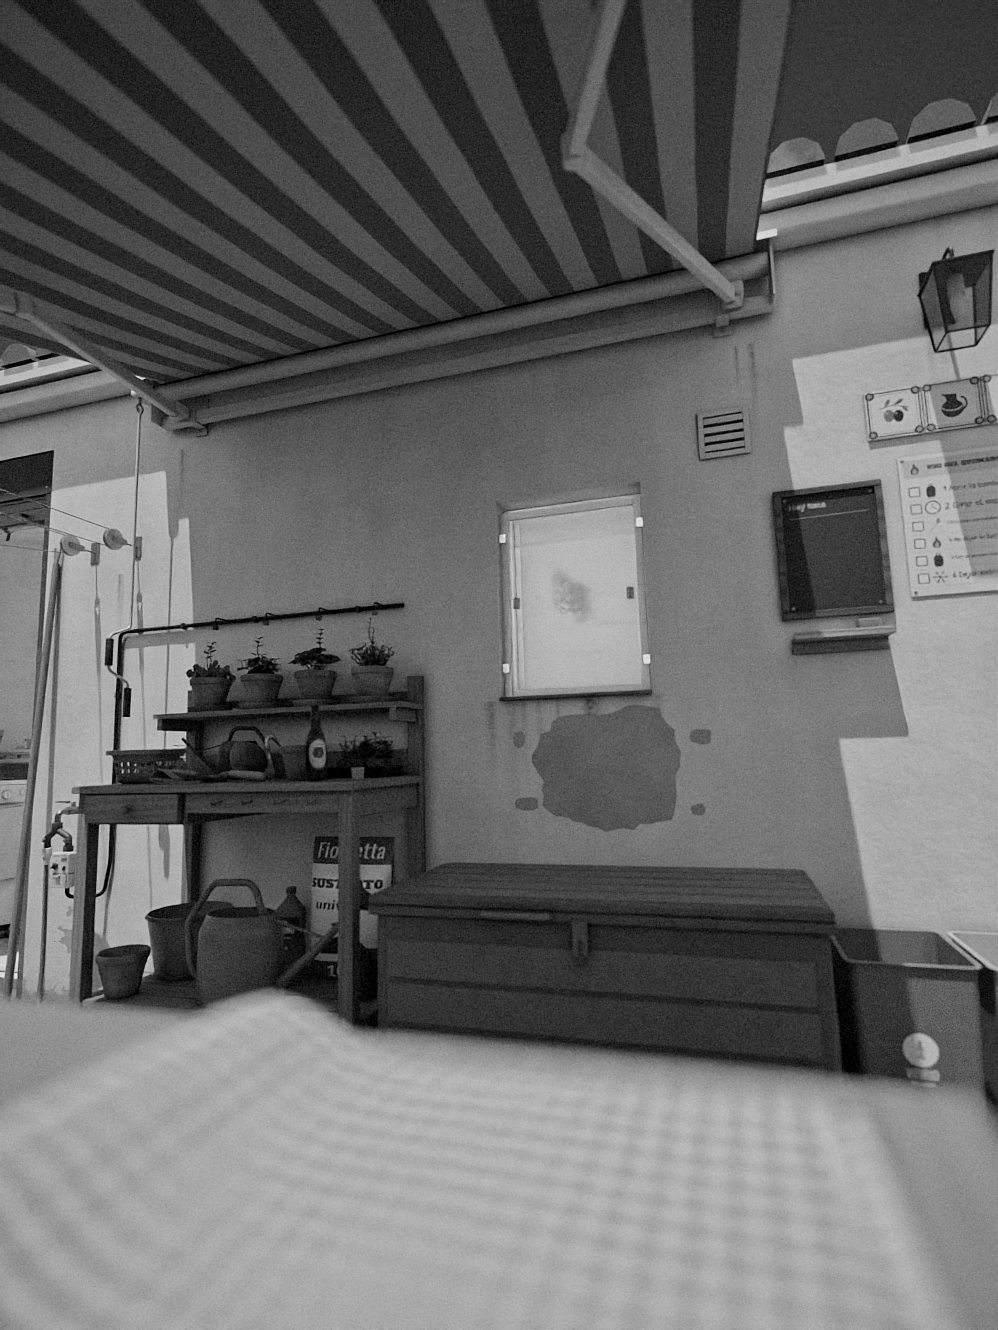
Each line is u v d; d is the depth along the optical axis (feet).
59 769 9.306
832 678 6.638
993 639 6.282
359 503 8.410
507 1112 1.099
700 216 6.038
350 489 8.470
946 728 6.310
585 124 4.104
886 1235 0.801
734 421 7.189
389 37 3.712
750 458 7.103
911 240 6.887
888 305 6.880
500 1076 1.236
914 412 6.671
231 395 9.181
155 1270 0.767
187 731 8.465
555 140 4.713
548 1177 0.924
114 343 7.454
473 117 4.403
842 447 6.853
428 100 4.209
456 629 7.843
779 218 6.971
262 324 7.400
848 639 6.598
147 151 4.399
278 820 8.233
